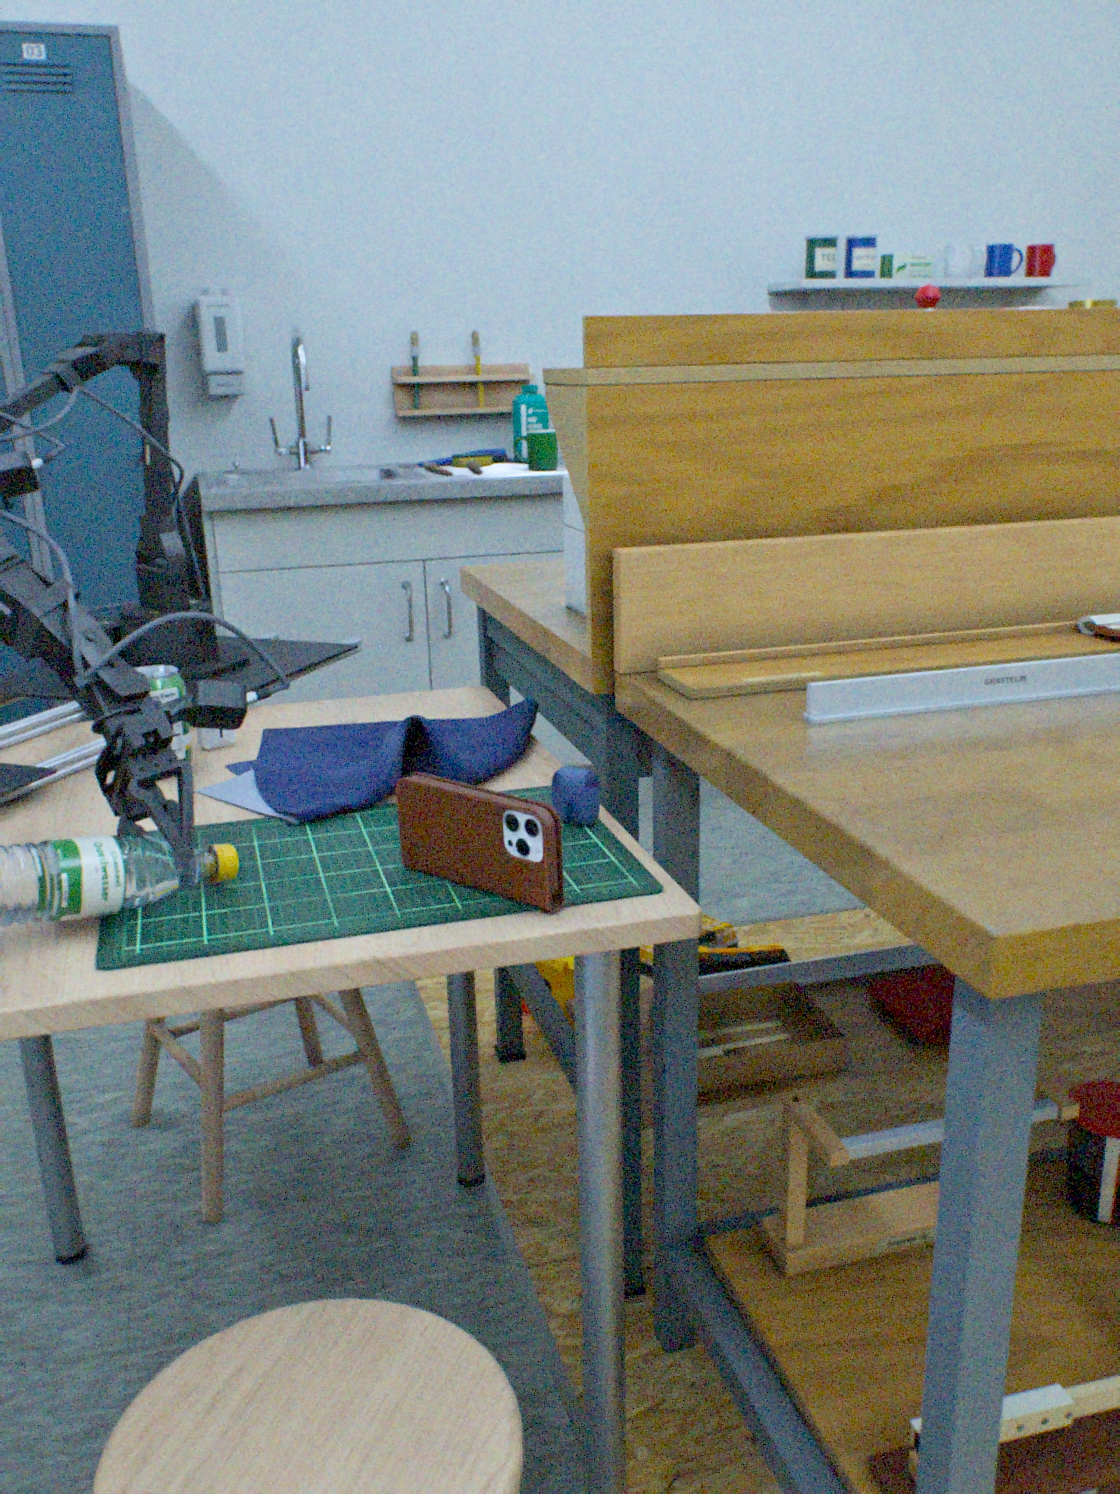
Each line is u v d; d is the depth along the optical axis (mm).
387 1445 894
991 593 1441
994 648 1371
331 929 1011
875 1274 1435
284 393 3424
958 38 3646
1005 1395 1265
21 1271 1739
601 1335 1200
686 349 1305
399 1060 2242
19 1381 1550
